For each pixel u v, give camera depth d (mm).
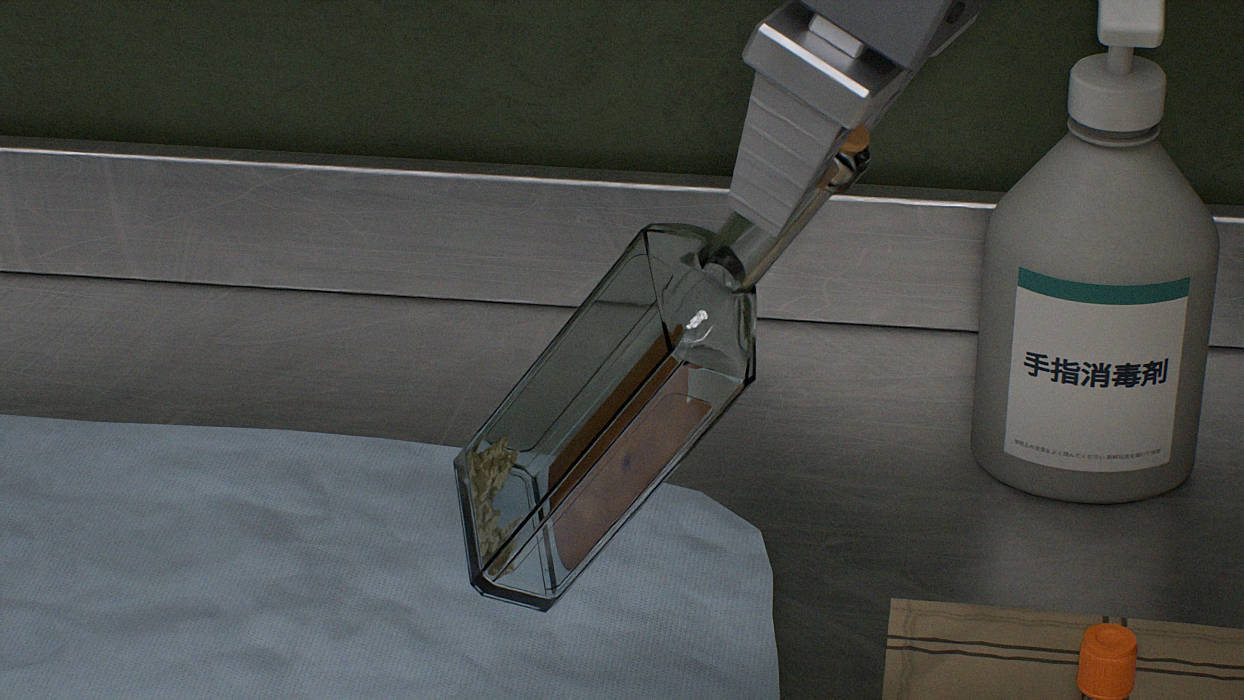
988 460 1067
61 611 965
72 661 940
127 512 1021
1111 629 844
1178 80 1126
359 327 1171
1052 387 1032
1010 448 1054
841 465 1078
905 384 1132
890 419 1108
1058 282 1011
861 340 1163
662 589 981
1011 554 1025
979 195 1145
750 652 954
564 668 940
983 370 1056
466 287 1186
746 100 1153
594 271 1175
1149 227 1005
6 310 1182
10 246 1204
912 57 684
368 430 1099
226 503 1027
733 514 1031
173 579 983
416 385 1130
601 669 939
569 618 965
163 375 1136
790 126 708
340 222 1179
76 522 1015
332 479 1042
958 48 1131
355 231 1180
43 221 1196
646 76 1153
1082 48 1124
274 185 1174
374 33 1159
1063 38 1123
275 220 1182
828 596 1001
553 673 937
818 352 1154
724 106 1156
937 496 1059
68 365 1142
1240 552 1027
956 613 991
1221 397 1124
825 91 688
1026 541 1033
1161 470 1051
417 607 969
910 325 1170
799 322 1176
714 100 1155
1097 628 845
